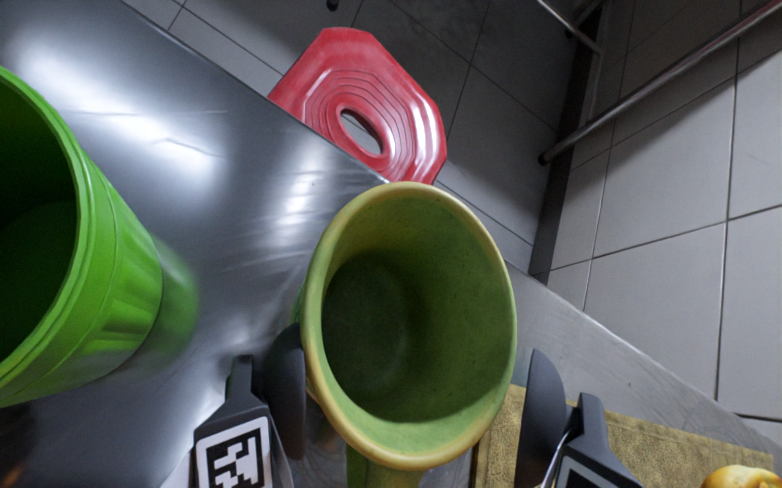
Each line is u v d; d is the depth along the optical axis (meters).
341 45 0.595
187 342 0.193
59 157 0.142
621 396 0.287
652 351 0.733
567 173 1.214
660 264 0.787
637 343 0.769
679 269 0.744
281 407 0.116
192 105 0.213
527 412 0.112
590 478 0.092
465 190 1.180
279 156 0.225
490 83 1.287
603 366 0.286
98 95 0.197
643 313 0.781
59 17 0.197
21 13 0.191
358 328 0.218
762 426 0.541
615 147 1.048
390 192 0.141
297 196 0.225
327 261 0.134
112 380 0.180
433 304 0.194
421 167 0.612
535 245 1.230
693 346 0.668
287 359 0.120
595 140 1.143
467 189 1.183
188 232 0.202
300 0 1.087
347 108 0.585
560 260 1.088
